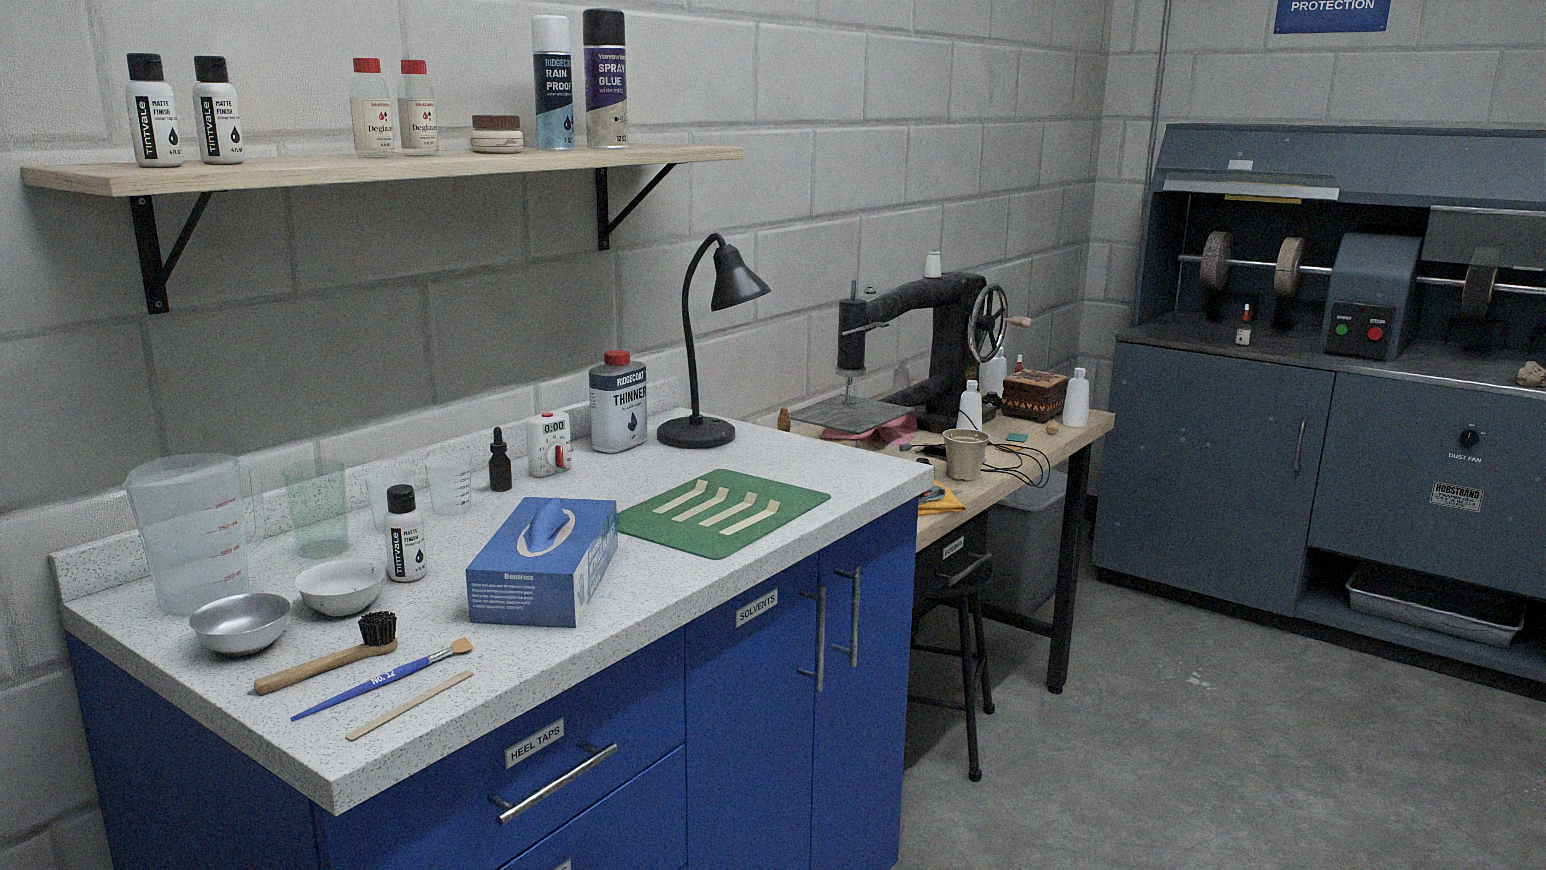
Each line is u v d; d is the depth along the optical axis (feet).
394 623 3.842
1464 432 8.868
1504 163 8.839
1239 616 10.616
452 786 3.616
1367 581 10.669
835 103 7.794
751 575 4.652
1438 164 9.101
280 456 4.884
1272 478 9.930
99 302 4.163
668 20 6.301
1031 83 10.286
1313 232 10.747
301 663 3.769
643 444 6.173
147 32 4.116
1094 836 7.460
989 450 7.605
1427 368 9.238
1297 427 9.695
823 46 7.548
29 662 4.210
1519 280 9.817
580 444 6.162
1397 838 7.469
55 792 4.382
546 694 3.775
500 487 5.476
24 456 4.059
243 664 3.759
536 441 5.546
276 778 3.356
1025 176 10.575
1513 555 8.914
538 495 5.371
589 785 4.184
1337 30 10.317
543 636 3.973
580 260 6.111
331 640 3.930
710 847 4.957
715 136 6.824
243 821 3.601
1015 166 10.354
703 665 4.637
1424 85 10.007
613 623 4.076
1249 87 10.900
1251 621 10.556
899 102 8.479
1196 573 10.576
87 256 4.099
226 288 4.543
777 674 5.135
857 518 5.295
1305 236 10.799
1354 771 8.213
